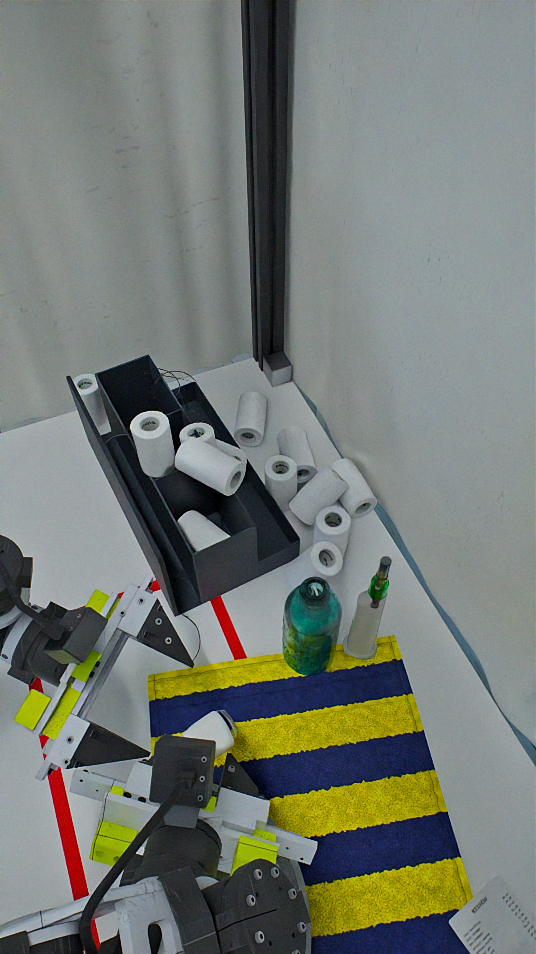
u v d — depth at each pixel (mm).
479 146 503
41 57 674
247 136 807
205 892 405
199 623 826
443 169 547
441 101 520
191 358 1063
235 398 1055
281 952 377
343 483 868
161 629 634
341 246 778
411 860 666
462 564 743
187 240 904
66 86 701
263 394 1059
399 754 726
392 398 777
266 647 806
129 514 830
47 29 657
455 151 527
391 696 764
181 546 794
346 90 654
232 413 1036
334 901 646
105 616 623
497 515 642
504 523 636
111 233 847
